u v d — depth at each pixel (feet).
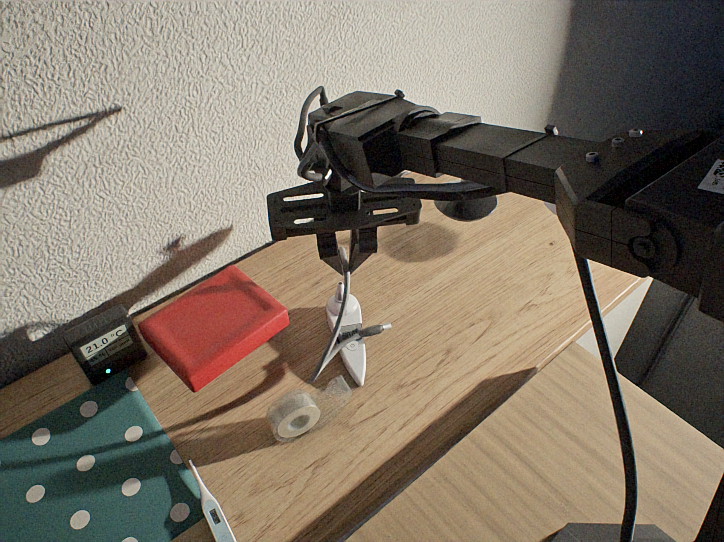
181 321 2.302
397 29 2.751
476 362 2.403
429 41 2.938
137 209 2.374
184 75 2.180
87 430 2.193
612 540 1.725
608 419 2.054
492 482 1.900
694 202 0.724
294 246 2.926
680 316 3.857
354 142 1.270
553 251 2.867
